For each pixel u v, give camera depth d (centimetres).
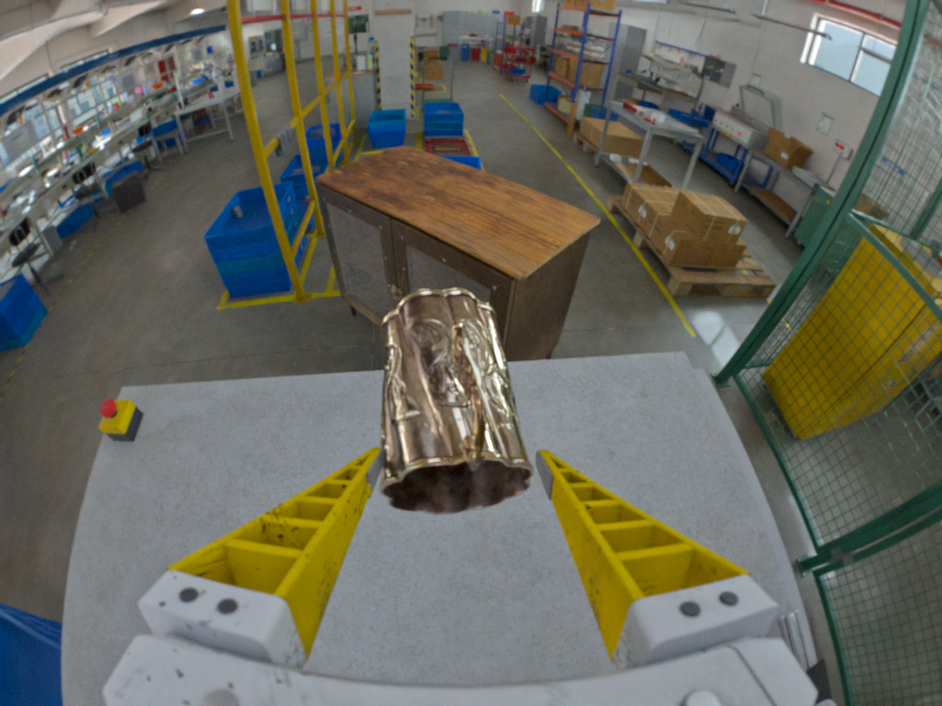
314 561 7.6
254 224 189.1
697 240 214.3
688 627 5.3
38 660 28.0
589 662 40.5
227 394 63.9
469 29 1213.2
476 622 44.0
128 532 43.6
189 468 53.4
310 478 55.4
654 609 6.0
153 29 554.4
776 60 297.0
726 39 362.2
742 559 49.2
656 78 515.9
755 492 57.4
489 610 45.2
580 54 376.8
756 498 56.6
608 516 10.8
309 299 203.4
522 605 45.8
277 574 7.4
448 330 18.8
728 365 174.5
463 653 41.1
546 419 65.6
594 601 8.2
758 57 322.9
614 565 7.6
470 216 116.4
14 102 110.8
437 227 110.9
